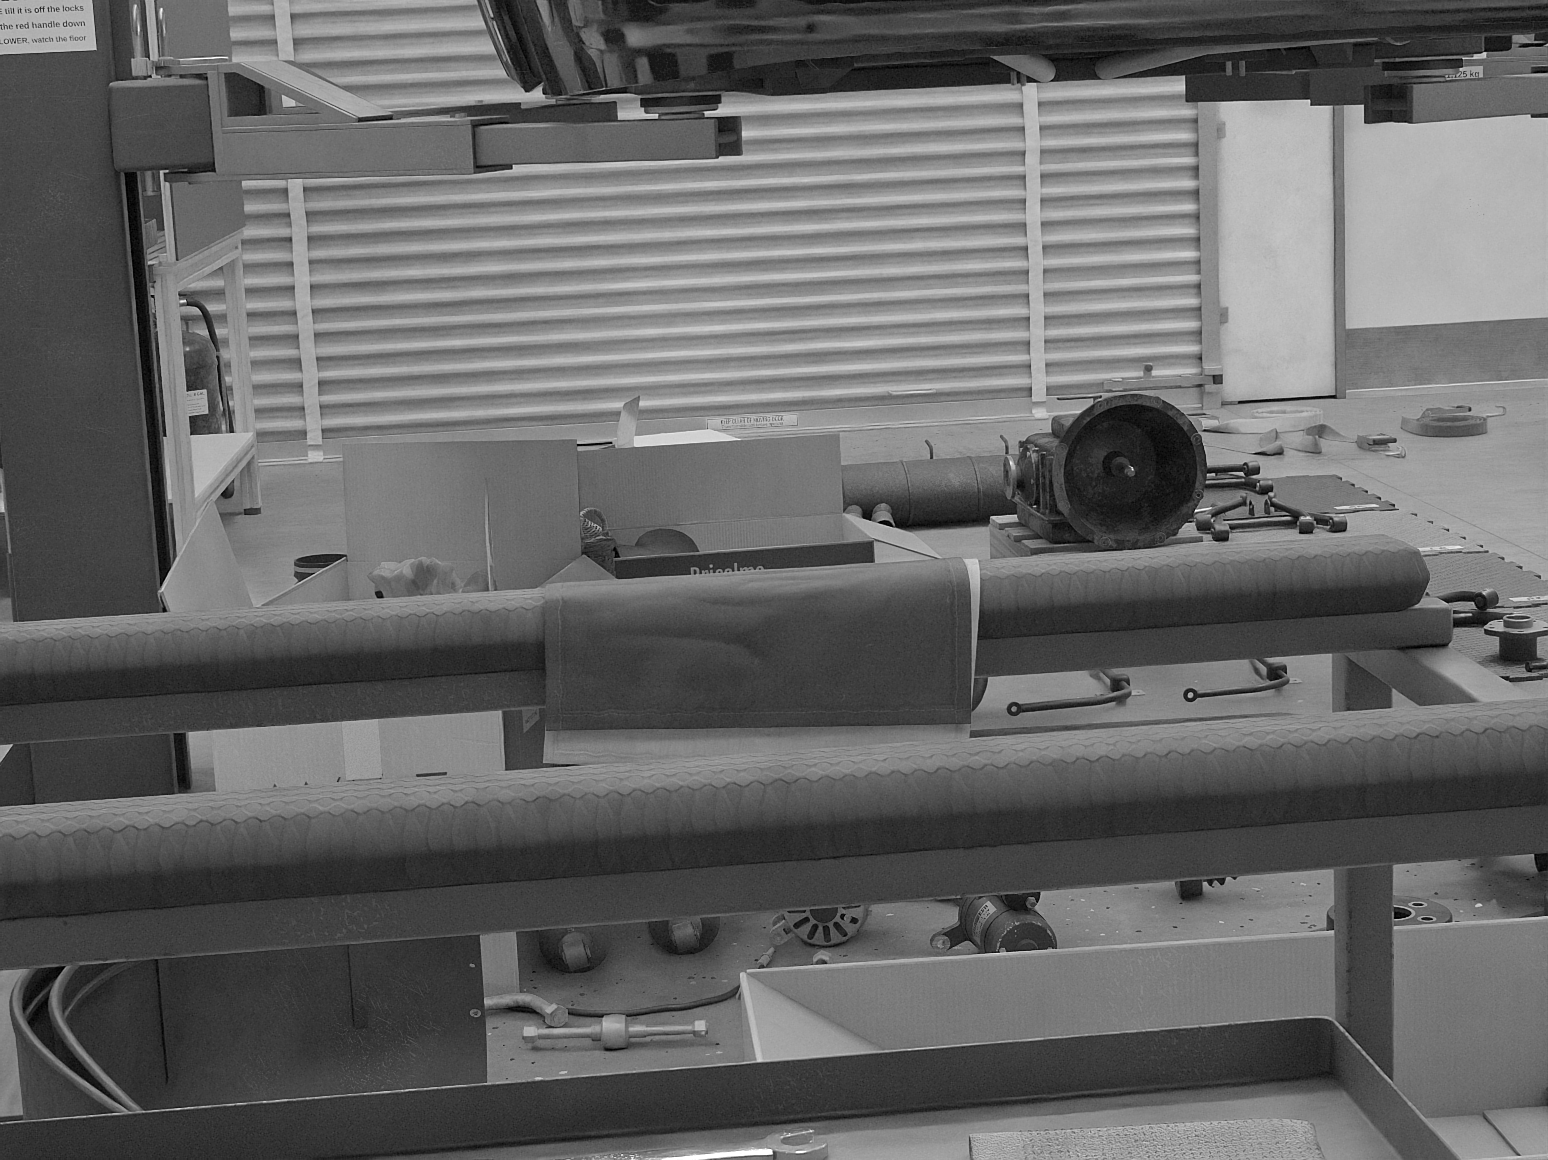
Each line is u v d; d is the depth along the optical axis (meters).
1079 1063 1.776
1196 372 9.434
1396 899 3.887
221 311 9.060
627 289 9.185
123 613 4.750
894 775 1.162
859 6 3.058
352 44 8.969
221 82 4.461
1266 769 1.174
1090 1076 1.778
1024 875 1.187
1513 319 9.668
